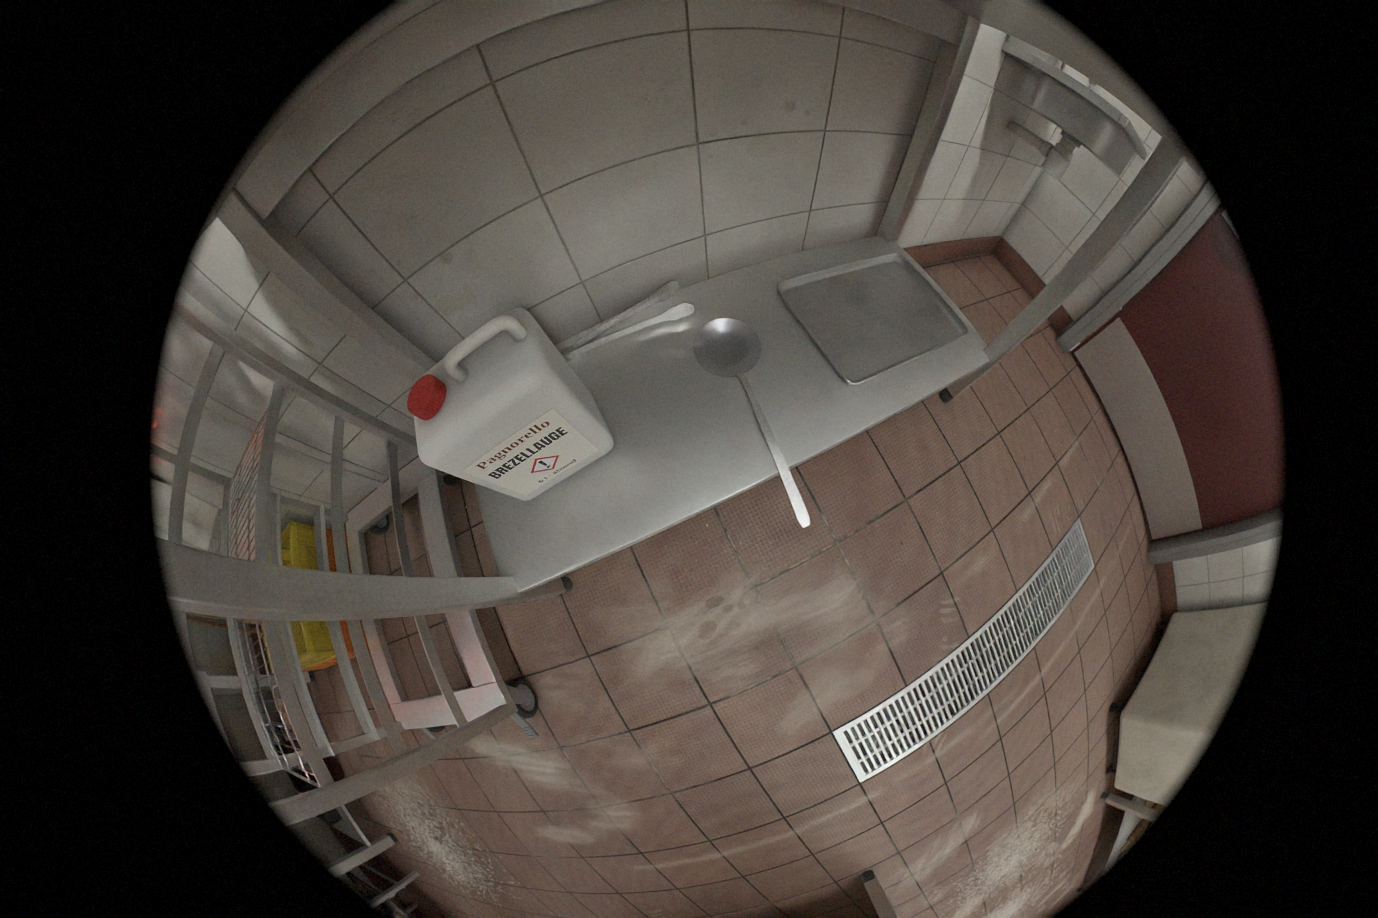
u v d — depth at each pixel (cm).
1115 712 41.2
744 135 37.7
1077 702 48.1
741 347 56.9
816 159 45.6
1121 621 53.3
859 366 55.6
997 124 35.6
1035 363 81.3
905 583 65.6
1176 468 43.7
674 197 45.5
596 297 58.9
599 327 57.5
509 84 16.9
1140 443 60.2
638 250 53.2
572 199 37.9
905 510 70.2
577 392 40.0
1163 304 32.8
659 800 52.2
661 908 36.8
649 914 35.2
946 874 32.9
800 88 30.1
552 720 58.4
